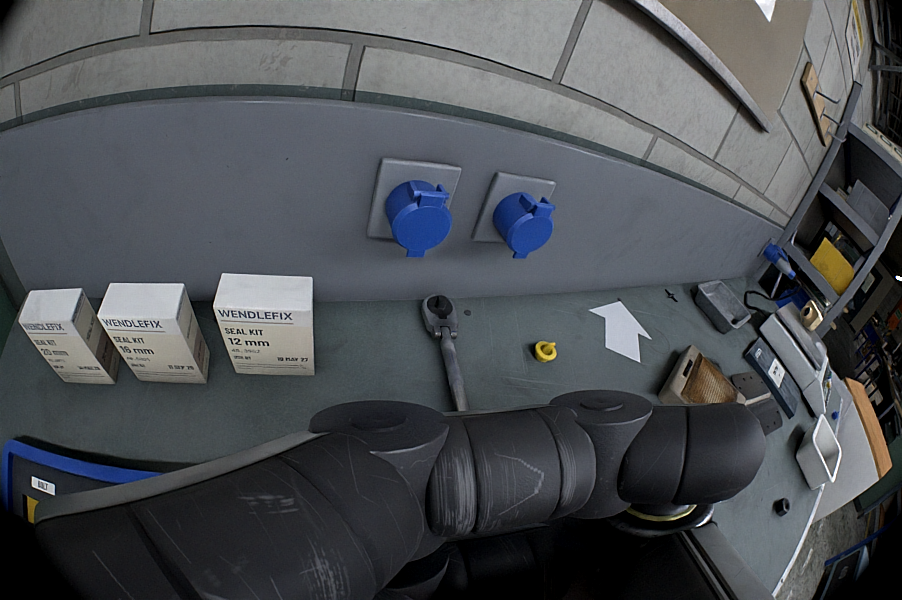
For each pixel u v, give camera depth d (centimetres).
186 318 22.9
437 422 5.1
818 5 25.0
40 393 13.8
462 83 29.1
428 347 39.3
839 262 69.9
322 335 36.1
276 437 25.5
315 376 31.9
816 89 40.4
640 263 58.0
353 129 27.2
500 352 41.7
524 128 34.5
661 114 38.0
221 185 25.8
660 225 52.0
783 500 25.8
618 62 31.3
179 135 21.1
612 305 56.4
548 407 5.7
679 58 32.2
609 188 41.9
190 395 24.8
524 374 39.9
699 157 46.4
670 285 69.9
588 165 38.1
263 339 26.4
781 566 16.7
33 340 12.6
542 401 37.4
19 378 12.4
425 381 35.6
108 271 25.1
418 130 29.2
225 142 23.5
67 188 17.3
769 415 42.2
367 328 38.8
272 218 30.1
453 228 38.5
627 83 33.5
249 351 27.0
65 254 20.7
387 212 31.9
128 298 19.3
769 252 84.2
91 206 20.0
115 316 17.6
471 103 30.9
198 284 31.6
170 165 22.3
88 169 17.9
